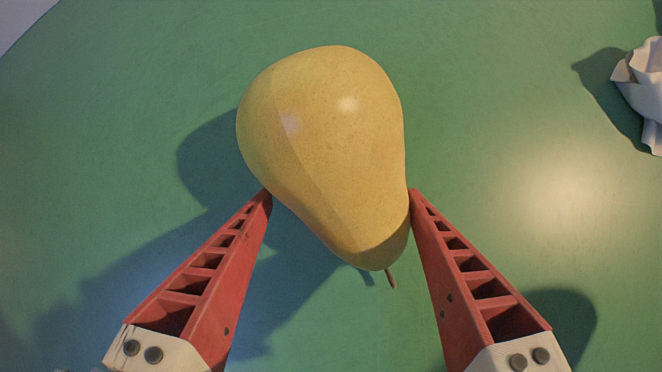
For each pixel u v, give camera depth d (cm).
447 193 13.3
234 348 13.5
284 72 7.9
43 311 15.5
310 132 7.7
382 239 9.8
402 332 12.7
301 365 13.0
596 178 12.2
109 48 17.4
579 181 12.3
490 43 13.9
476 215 13.0
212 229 14.3
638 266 10.9
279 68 8.0
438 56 14.1
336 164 8.1
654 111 9.2
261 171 9.2
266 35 15.4
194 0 16.7
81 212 15.7
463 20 14.2
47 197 16.5
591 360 10.6
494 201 13.0
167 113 15.5
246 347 13.4
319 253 13.6
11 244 17.0
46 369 14.9
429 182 13.4
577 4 13.5
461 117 13.6
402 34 14.5
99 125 16.3
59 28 19.9
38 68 19.4
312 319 13.3
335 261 13.5
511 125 13.3
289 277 13.6
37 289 15.8
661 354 9.2
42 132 17.6
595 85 12.7
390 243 10.0
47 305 15.5
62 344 14.9
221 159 14.7
